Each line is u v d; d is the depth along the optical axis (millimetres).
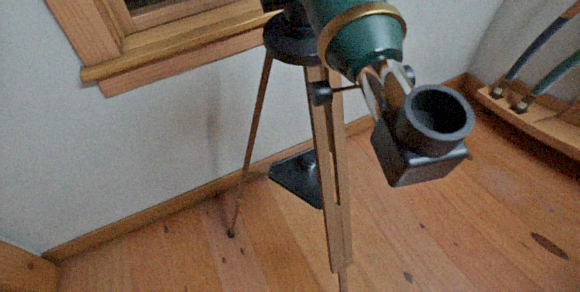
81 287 1250
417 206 1313
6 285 1071
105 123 975
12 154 917
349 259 843
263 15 895
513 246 1194
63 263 1322
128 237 1367
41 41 750
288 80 1172
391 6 284
